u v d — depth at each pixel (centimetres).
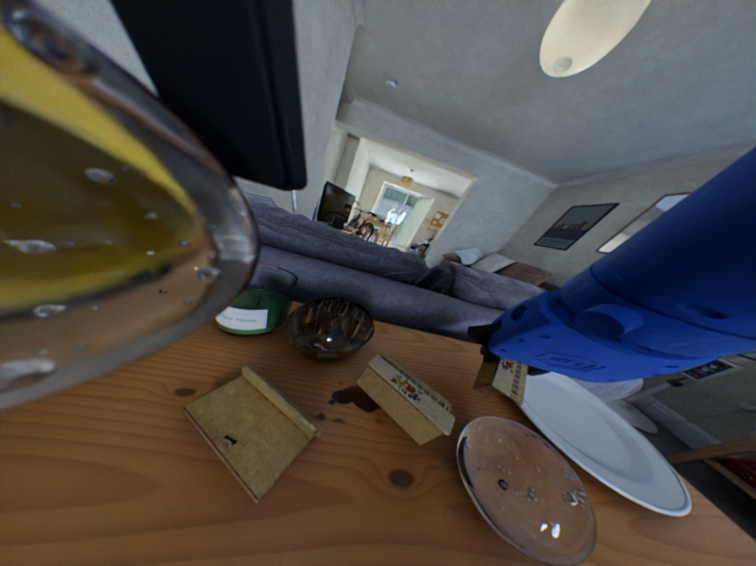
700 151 146.1
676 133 138.0
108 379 13.5
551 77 127.2
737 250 5.9
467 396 22.5
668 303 7.6
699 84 105.1
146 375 14.5
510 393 19.1
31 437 10.1
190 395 14.1
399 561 10.0
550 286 202.0
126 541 8.3
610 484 16.1
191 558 8.4
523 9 97.9
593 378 15.4
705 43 89.0
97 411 11.8
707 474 88.5
